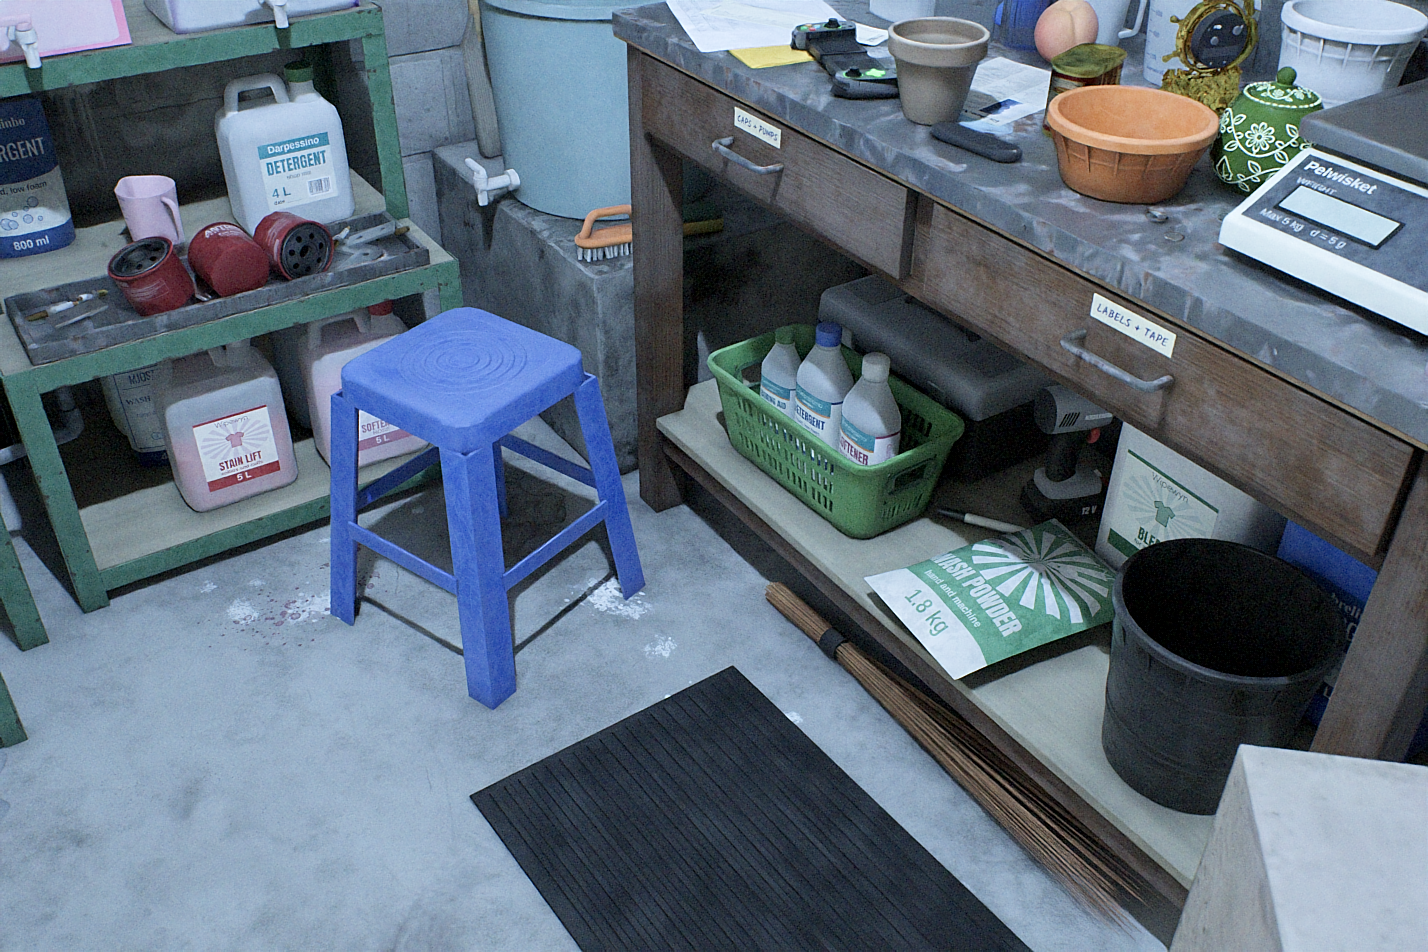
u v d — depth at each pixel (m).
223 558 2.230
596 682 1.995
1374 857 0.795
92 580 2.090
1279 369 1.132
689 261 2.271
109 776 1.835
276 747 1.882
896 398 2.034
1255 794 0.834
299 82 2.169
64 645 2.052
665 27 1.824
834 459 1.866
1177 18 1.486
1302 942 0.746
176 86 2.312
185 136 2.362
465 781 1.833
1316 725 1.654
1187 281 1.203
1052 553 1.824
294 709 1.943
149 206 2.107
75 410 2.072
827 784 1.828
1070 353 1.339
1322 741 1.242
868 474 1.840
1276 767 0.853
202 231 2.020
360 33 2.101
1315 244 1.171
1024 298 1.370
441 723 1.923
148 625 2.091
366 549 2.254
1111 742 1.580
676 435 2.188
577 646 2.060
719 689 1.974
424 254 2.145
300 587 2.170
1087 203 1.345
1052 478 1.967
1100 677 1.726
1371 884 0.779
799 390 2.019
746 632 2.090
